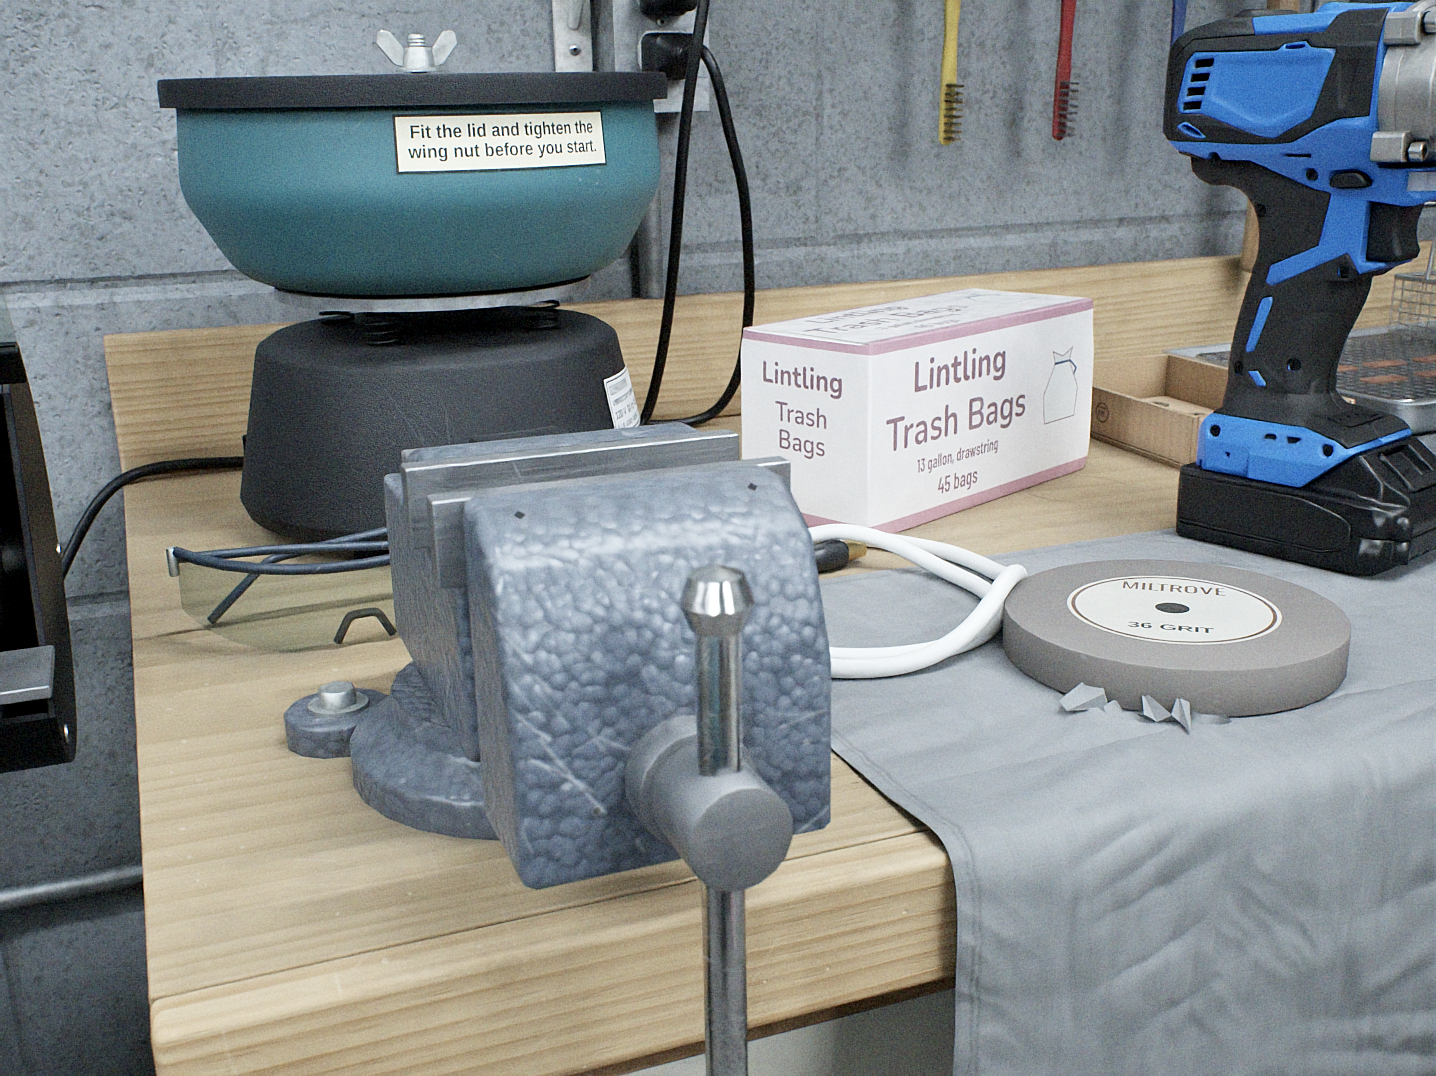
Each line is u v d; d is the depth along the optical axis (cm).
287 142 68.1
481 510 37.6
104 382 94.1
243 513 85.7
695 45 88.9
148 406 93.4
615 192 73.8
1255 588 63.3
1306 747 52.2
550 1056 42.7
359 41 94.3
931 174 111.5
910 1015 53.9
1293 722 54.6
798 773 39.6
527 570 36.5
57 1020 104.2
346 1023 40.0
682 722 37.3
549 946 41.8
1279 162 69.9
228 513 85.8
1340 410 72.9
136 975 105.4
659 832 37.0
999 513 82.7
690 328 105.3
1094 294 117.1
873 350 75.1
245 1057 39.2
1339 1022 54.1
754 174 106.3
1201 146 72.3
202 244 94.0
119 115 90.4
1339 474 70.6
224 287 95.4
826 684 39.2
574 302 103.2
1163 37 115.6
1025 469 86.9
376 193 68.0
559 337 78.4
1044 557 74.4
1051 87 113.2
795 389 78.8
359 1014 40.1
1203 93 72.8
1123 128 116.5
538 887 37.6
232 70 92.2
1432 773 52.5
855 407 76.2
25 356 92.0
